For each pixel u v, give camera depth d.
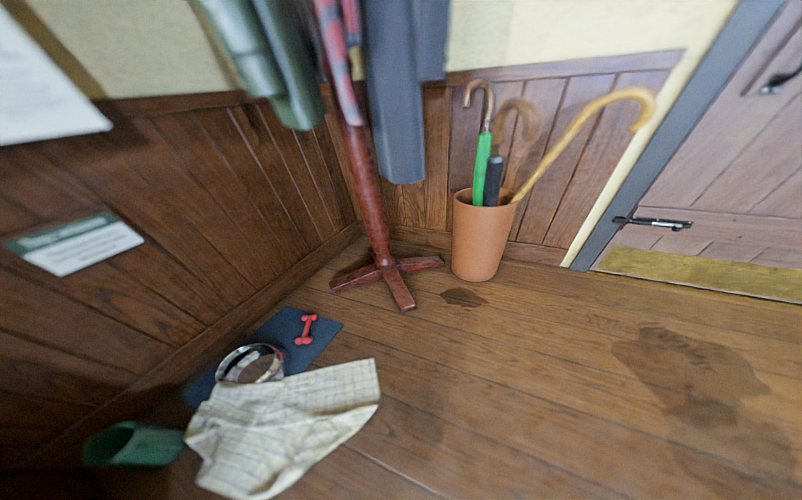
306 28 0.820
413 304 0.992
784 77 0.540
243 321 0.967
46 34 0.447
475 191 0.934
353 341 0.910
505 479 0.571
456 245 1.023
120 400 0.689
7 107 0.336
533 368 0.779
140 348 0.706
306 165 1.038
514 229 1.111
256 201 0.888
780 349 0.771
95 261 0.570
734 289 0.938
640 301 0.965
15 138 0.347
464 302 1.027
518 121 0.801
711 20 0.531
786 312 0.878
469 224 0.884
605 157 0.784
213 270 0.824
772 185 0.687
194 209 0.726
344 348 0.889
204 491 0.593
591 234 0.977
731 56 0.547
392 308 1.030
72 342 0.584
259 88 0.445
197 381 0.821
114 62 0.523
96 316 0.608
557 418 0.663
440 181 1.072
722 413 0.645
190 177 0.696
